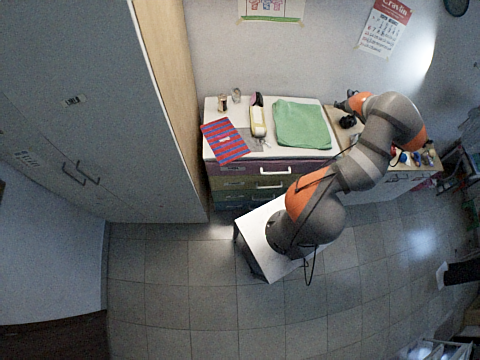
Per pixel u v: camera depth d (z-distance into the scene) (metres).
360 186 0.467
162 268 1.491
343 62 0.806
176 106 0.574
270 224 0.930
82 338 0.870
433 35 0.416
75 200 1.028
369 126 0.436
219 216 1.685
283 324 1.275
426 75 0.692
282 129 0.922
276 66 0.886
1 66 0.175
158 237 1.605
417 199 1.693
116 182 0.811
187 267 1.499
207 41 0.748
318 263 1.485
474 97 0.601
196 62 0.857
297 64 0.864
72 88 0.326
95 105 0.392
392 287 1.302
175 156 0.647
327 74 0.901
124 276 1.445
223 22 0.658
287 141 0.903
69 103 0.363
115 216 1.379
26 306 0.515
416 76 0.734
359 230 1.588
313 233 0.540
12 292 0.455
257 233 0.923
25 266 0.609
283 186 1.204
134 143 0.560
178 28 0.528
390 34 0.554
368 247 1.509
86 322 0.990
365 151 0.446
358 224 1.614
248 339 1.231
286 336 1.225
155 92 0.391
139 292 1.392
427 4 0.275
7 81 0.220
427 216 1.586
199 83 0.987
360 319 1.215
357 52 0.725
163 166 0.705
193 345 1.206
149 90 0.383
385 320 1.159
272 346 1.192
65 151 0.546
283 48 0.780
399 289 1.277
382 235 1.548
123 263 1.495
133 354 1.126
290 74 0.930
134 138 0.537
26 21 0.130
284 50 0.790
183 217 1.405
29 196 0.726
